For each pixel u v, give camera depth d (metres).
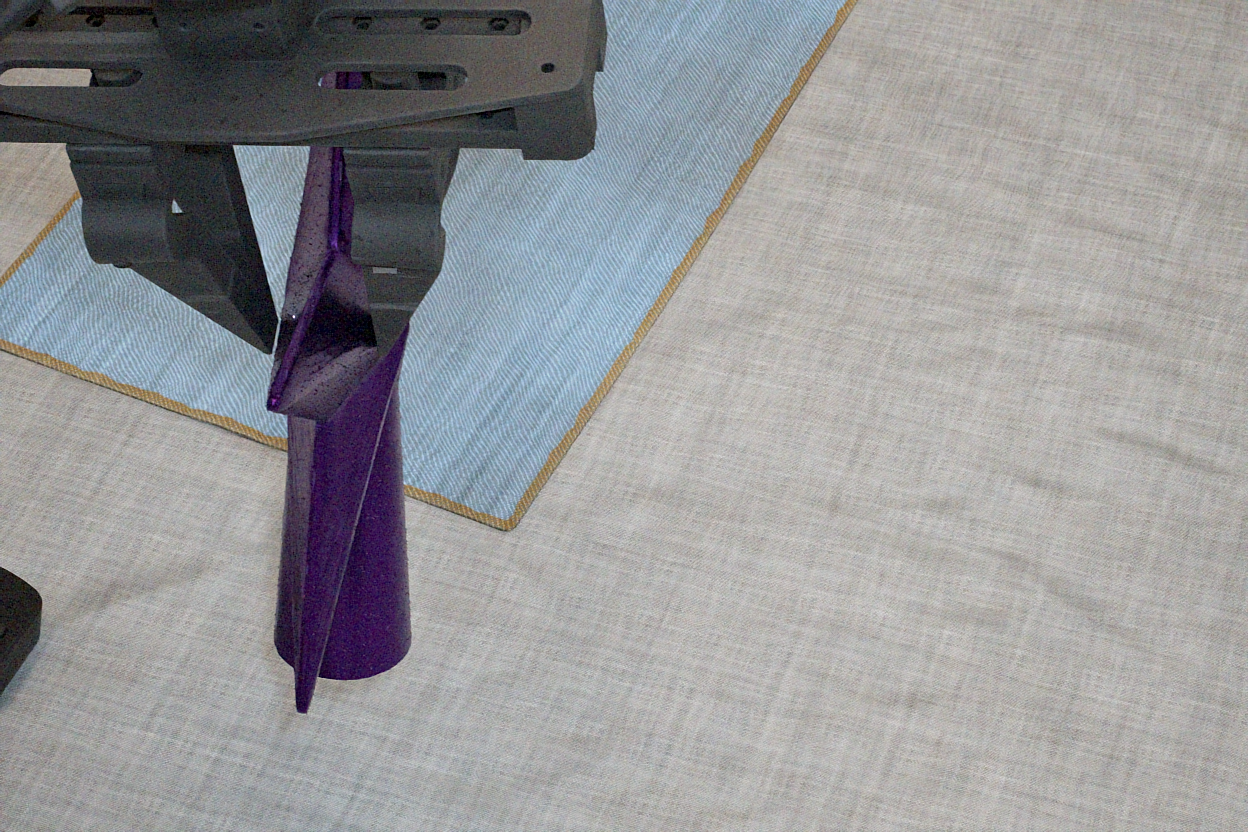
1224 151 1.104
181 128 0.647
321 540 0.758
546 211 1.088
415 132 0.660
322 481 0.754
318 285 0.725
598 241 1.077
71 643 0.965
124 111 0.651
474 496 1.000
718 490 1.001
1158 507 0.993
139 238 0.687
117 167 0.677
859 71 1.137
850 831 0.911
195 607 0.973
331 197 0.737
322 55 0.654
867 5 1.161
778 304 1.057
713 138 1.112
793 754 0.930
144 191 0.685
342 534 0.765
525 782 0.925
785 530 0.989
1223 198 1.088
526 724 0.940
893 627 0.962
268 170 1.105
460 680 0.952
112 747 0.937
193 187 0.727
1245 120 1.114
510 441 1.015
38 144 1.119
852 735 0.935
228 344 1.047
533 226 1.083
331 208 0.738
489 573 0.980
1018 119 1.117
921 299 1.057
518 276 1.067
